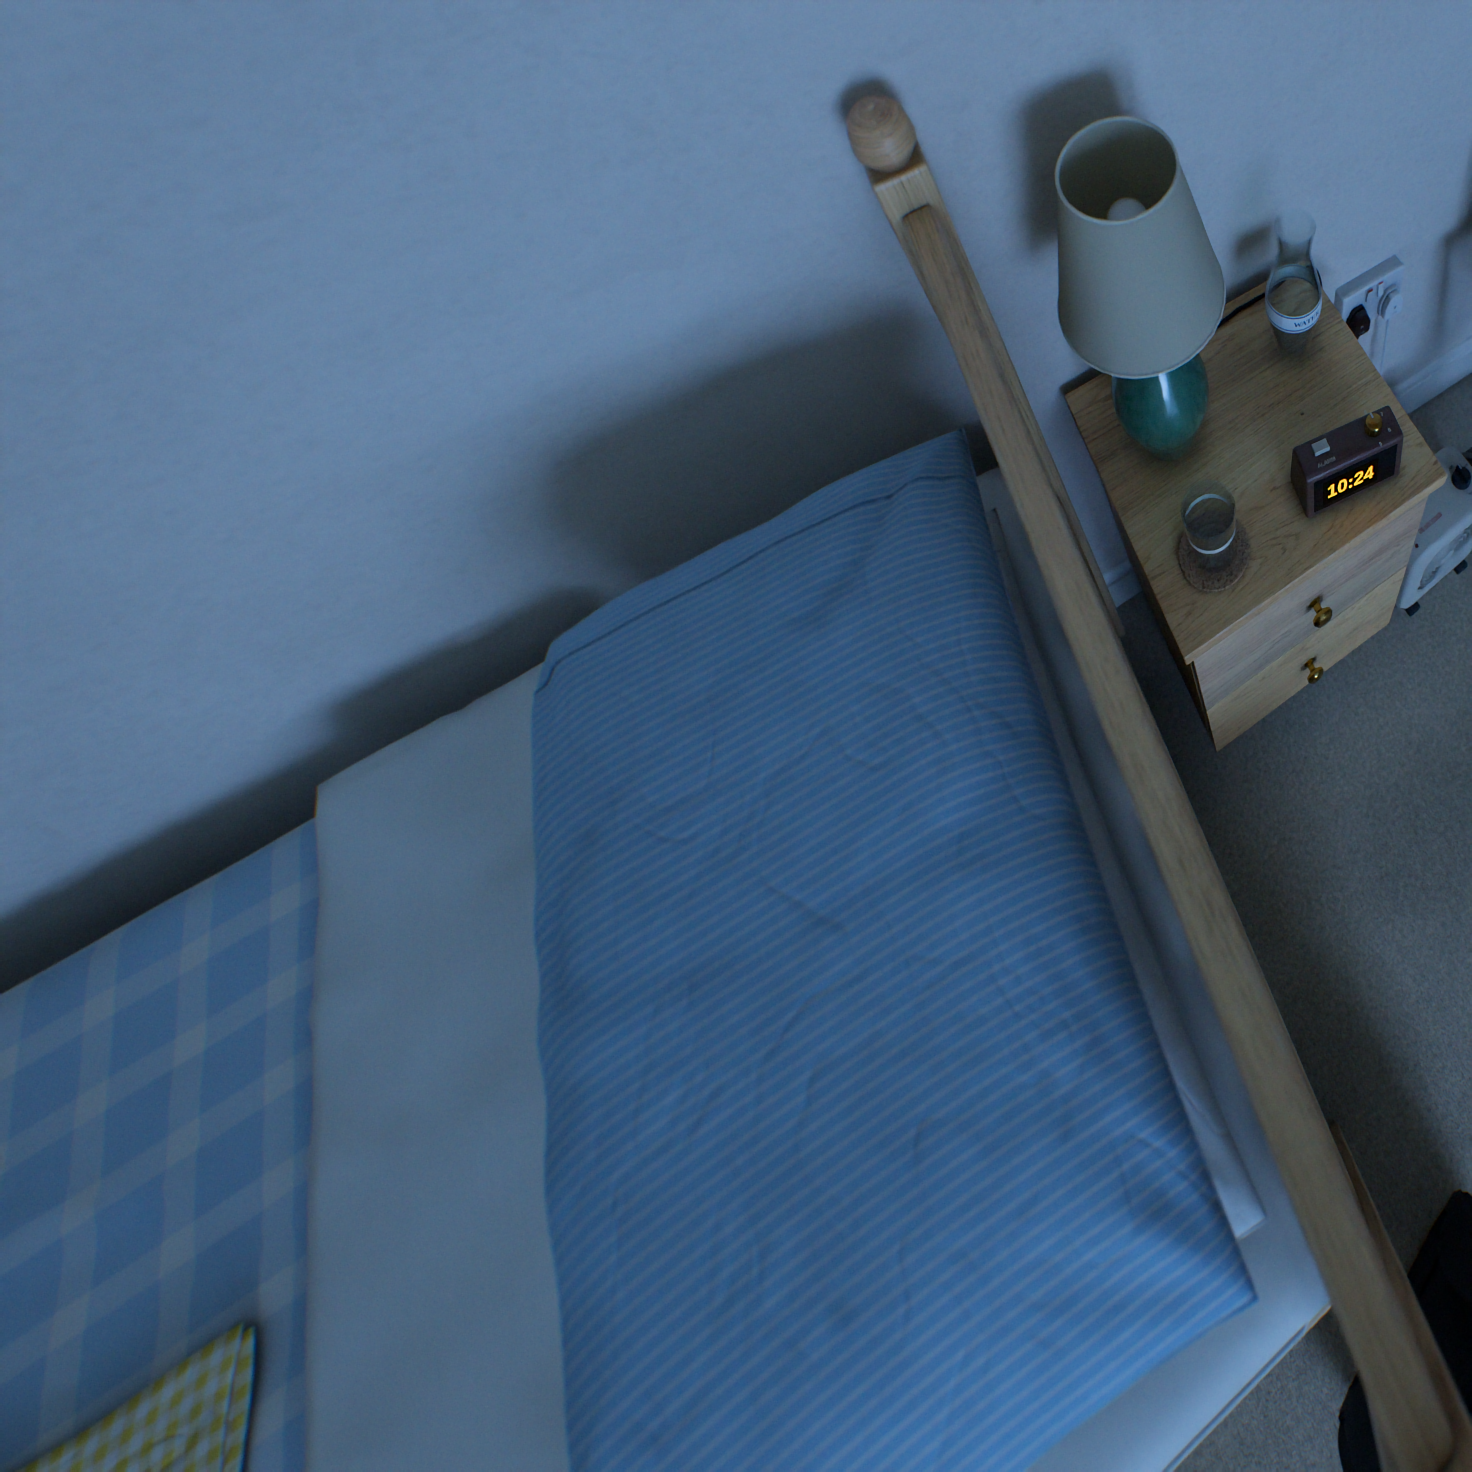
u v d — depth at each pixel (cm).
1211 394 103.3
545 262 60.5
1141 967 63.7
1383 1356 36.7
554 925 49.3
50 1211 59.5
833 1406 39.4
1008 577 80.1
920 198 67.4
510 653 82.3
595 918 48.0
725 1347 39.9
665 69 56.8
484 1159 58.4
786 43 60.1
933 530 63.3
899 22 63.7
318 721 74.9
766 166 65.1
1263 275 113.8
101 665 61.2
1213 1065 68.7
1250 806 139.9
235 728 70.7
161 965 66.4
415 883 66.3
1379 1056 124.1
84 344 49.0
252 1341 56.2
